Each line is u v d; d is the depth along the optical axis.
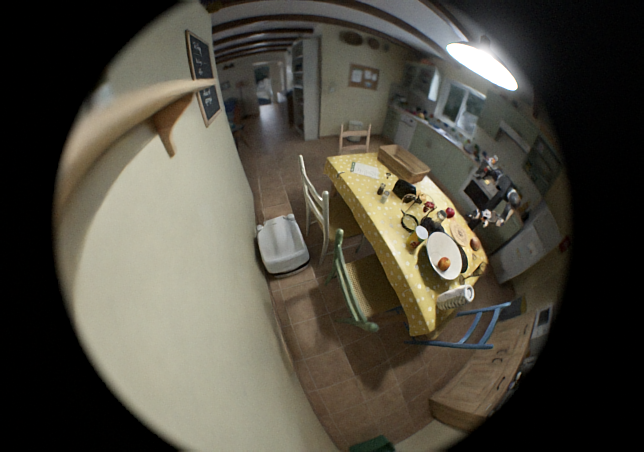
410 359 0.823
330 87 1.977
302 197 1.893
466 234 0.695
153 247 0.190
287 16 0.552
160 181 0.235
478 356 0.474
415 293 0.543
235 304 0.504
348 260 1.427
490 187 1.087
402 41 0.893
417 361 0.794
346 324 1.089
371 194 0.881
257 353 0.467
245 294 0.652
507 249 0.882
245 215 1.164
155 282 0.169
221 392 0.158
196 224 0.401
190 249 0.335
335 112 2.447
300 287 1.280
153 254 0.186
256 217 1.642
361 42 1.169
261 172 2.216
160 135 0.209
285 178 2.114
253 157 2.506
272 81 4.617
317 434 0.295
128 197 0.129
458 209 1.864
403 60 1.451
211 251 0.463
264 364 0.462
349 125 2.629
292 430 0.212
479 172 0.693
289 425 0.234
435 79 1.234
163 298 0.175
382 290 0.843
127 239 0.121
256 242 1.324
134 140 0.122
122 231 0.111
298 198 1.883
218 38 0.719
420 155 2.311
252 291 0.772
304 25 0.922
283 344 0.903
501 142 0.788
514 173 0.735
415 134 2.198
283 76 3.550
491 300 0.925
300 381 0.748
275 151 2.599
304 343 0.998
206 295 0.339
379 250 0.763
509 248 0.844
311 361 0.905
